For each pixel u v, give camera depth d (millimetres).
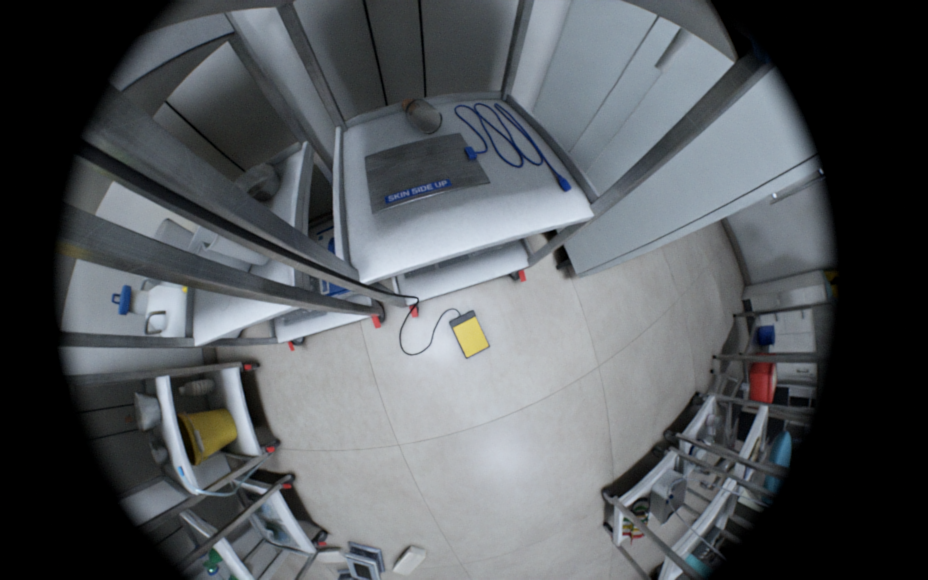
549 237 706
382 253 237
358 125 316
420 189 257
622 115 209
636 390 530
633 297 634
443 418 554
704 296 610
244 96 164
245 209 67
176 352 355
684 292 626
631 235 315
